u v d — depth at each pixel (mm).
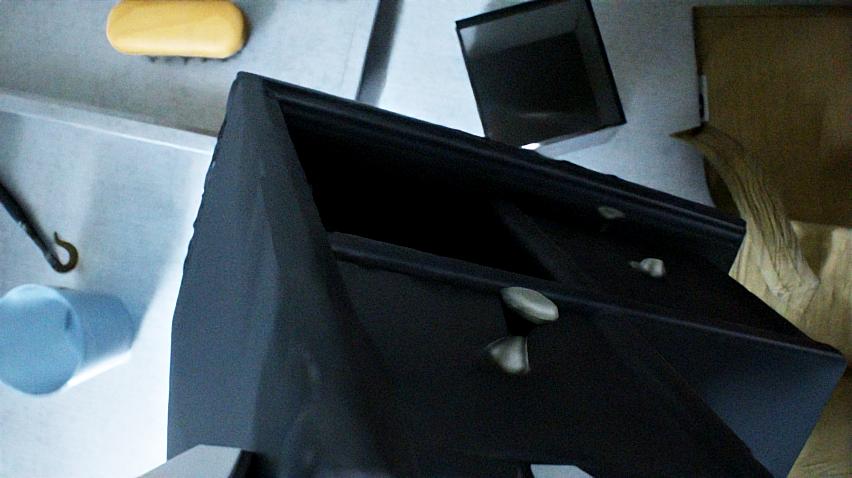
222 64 545
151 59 543
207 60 542
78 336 552
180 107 547
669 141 521
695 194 518
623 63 525
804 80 508
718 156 476
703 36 517
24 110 524
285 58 541
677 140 520
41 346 554
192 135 512
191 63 547
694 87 520
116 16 511
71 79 555
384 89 538
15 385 555
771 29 511
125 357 548
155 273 548
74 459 550
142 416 546
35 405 553
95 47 554
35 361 554
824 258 501
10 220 559
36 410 553
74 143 556
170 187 549
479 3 534
